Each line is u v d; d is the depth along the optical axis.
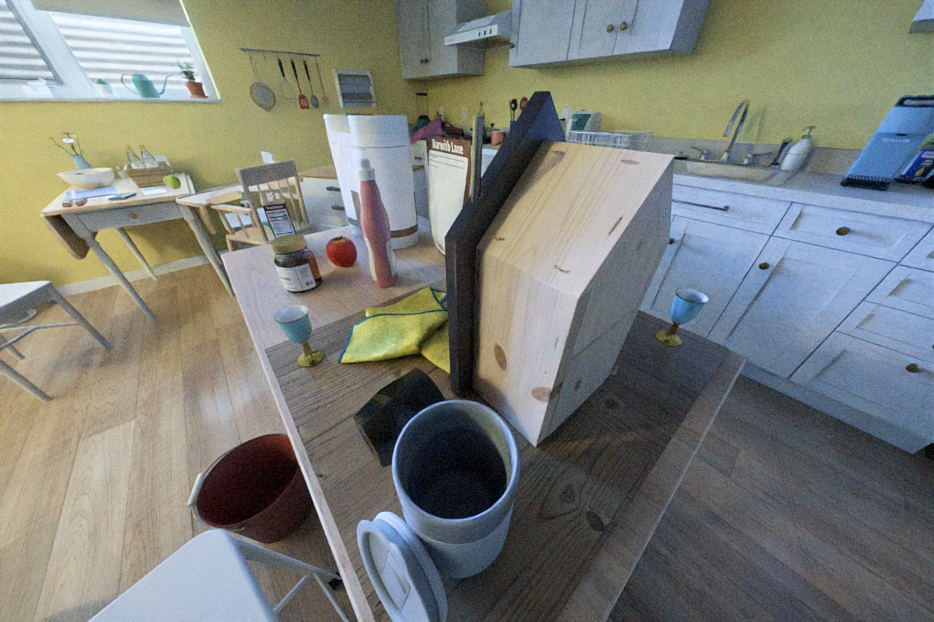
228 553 0.423
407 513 0.172
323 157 2.915
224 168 2.482
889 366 1.133
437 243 0.702
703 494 1.085
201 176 2.413
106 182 1.851
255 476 1.037
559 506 0.263
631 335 0.458
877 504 1.057
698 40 1.569
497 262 0.242
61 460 1.195
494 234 0.250
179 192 1.772
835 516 1.026
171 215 1.792
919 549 0.950
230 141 2.433
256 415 1.366
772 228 1.226
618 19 1.545
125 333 1.861
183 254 2.556
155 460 1.194
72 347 1.754
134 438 1.273
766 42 1.403
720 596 0.861
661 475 0.287
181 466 1.174
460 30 2.189
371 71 2.856
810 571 0.906
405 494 0.168
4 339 1.595
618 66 1.877
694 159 1.730
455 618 0.206
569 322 0.208
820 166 1.410
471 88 2.817
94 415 1.368
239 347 1.751
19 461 1.192
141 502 1.067
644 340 0.448
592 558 0.233
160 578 0.401
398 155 0.626
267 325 0.485
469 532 0.162
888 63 1.193
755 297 1.361
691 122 1.714
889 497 1.076
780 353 1.369
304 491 0.974
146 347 1.753
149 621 0.367
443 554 0.184
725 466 1.170
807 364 1.306
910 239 0.988
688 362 0.409
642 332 0.464
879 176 1.156
